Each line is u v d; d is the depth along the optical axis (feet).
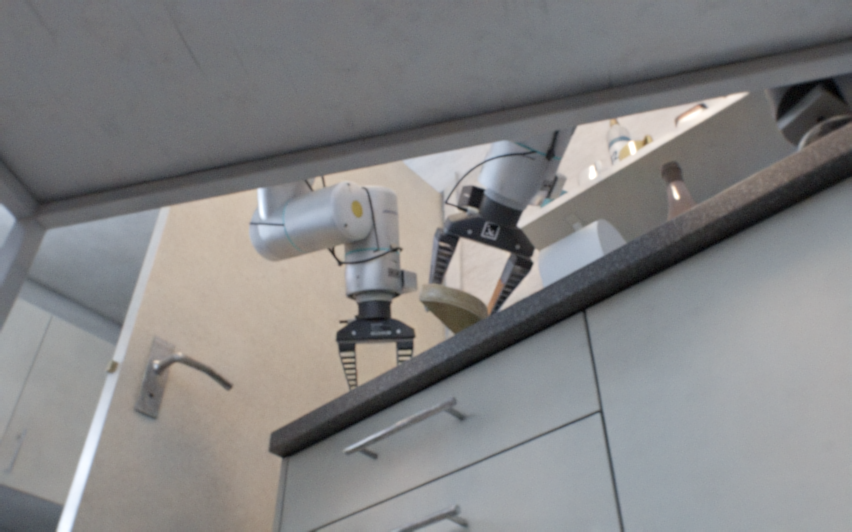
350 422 3.845
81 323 11.435
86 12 2.285
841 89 3.025
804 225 2.671
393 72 2.459
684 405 2.635
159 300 4.543
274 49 2.389
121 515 3.761
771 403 2.428
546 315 3.218
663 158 5.244
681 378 2.697
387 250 4.303
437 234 3.533
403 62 2.432
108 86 2.481
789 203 2.754
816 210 2.669
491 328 3.353
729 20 2.342
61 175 2.760
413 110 2.572
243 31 2.341
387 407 3.745
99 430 3.889
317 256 5.921
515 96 2.537
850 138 2.604
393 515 3.325
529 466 2.957
